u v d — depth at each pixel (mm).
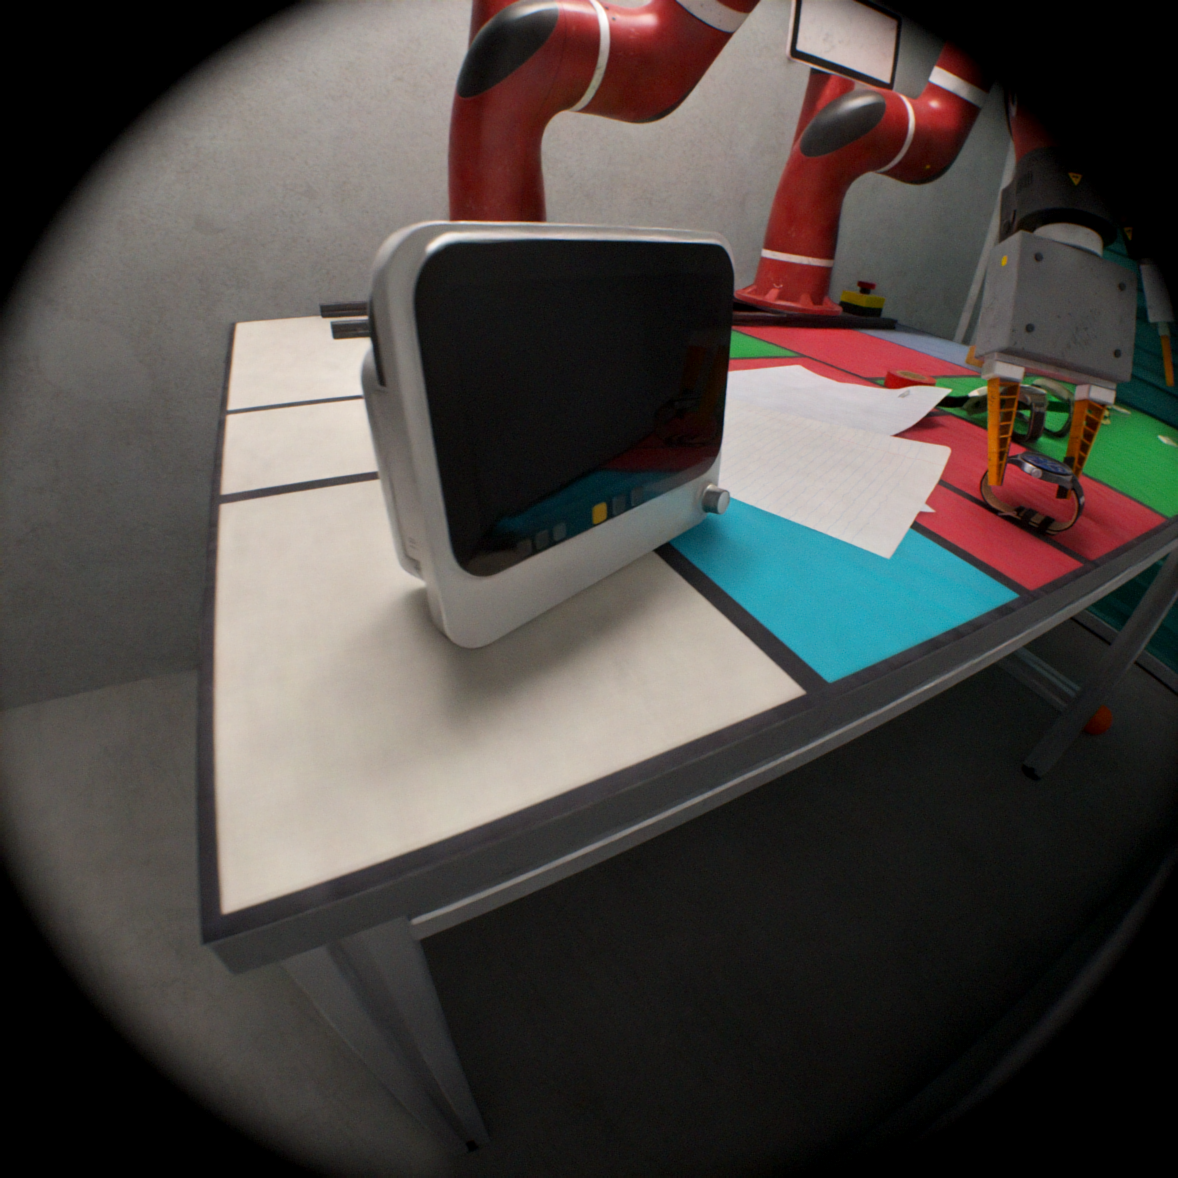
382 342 177
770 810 1029
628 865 925
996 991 761
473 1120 464
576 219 1032
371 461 397
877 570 328
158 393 886
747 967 799
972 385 780
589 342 228
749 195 1144
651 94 651
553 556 261
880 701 270
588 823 198
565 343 219
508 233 187
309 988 196
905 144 815
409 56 771
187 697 1126
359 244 903
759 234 1206
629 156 1002
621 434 262
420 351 176
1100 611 1539
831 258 981
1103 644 1523
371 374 215
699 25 580
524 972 776
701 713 227
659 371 268
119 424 882
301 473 374
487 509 217
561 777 197
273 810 177
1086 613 1565
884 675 255
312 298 918
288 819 175
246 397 495
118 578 1017
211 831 168
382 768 194
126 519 969
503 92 592
